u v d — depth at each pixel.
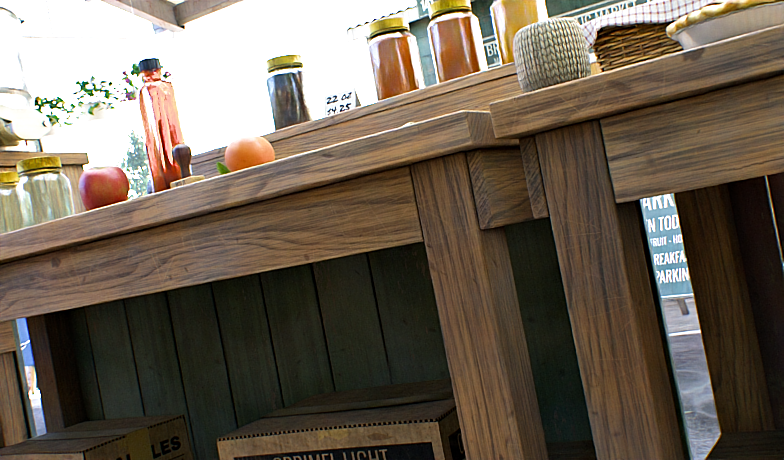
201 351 2.011
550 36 0.909
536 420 1.012
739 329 1.374
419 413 1.203
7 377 2.299
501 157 1.010
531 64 0.920
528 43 0.921
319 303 1.850
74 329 2.208
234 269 1.142
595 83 0.861
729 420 1.391
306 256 1.086
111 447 1.548
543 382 1.615
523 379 1.001
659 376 0.925
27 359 7.365
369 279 1.779
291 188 1.047
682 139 0.859
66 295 1.300
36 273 1.328
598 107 0.861
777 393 1.422
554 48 0.910
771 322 1.418
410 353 1.746
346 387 1.826
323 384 1.853
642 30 1.156
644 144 0.877
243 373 1.955
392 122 1.462
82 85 8.557
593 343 0.917
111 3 10.825
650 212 5.070
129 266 1.233
